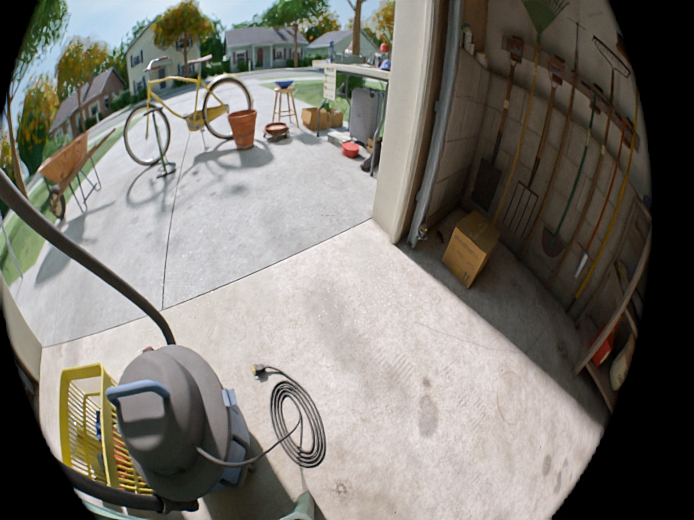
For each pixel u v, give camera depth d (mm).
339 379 626
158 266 897
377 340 734
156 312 407
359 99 2082
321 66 1954
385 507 298
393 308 840
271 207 1355
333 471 400
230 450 273
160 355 277
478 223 936
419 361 655
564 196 624
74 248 181
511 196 1027
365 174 1768
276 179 1639
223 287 873
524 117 813
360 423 512
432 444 422
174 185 1546
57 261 613
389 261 1045
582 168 456
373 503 314
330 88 1908
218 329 719
